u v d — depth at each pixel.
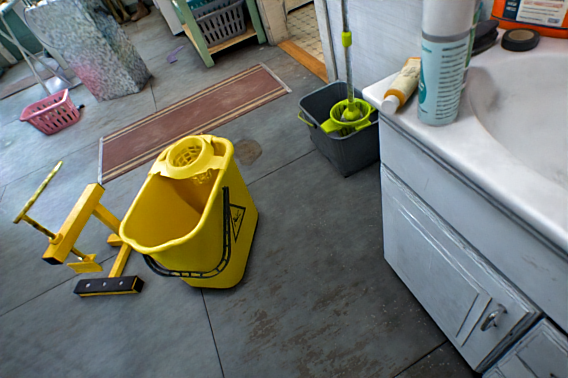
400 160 0.628
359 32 1.408
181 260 1.027
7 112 3.261
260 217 1.459
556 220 0.347
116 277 1.353
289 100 2.068
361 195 1.404
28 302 1.448
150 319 1.240
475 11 0.427
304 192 1.497
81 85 3.247
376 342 0.995
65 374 1.168
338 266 1.203
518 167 0.405
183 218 1.329
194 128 2.111
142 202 1.118
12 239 1.794
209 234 1.011
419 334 0.980
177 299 1.272
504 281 0.508
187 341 1.144
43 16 2.273
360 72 1.580
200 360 1.087
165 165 1.182
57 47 2.447
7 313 1.434
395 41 1.207
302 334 1.066
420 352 0.947
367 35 1.362
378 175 1.458
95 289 1.336
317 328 1.068
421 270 0.788
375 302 1.079
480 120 0.553
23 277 1.566
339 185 1.474
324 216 1.376
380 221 1.291
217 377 1.037
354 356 0.983
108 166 2.057
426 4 0.380
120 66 2.578
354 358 0.979
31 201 1.080
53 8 2.234
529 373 0.552
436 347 0.946
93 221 1.726
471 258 0.553
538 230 0.393
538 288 0.430
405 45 1.164
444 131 0.481
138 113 2.479
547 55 0.551
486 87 0.574
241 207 1.262
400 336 0.990
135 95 2.729
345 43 1.026
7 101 3.507
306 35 2.706
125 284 1.316
